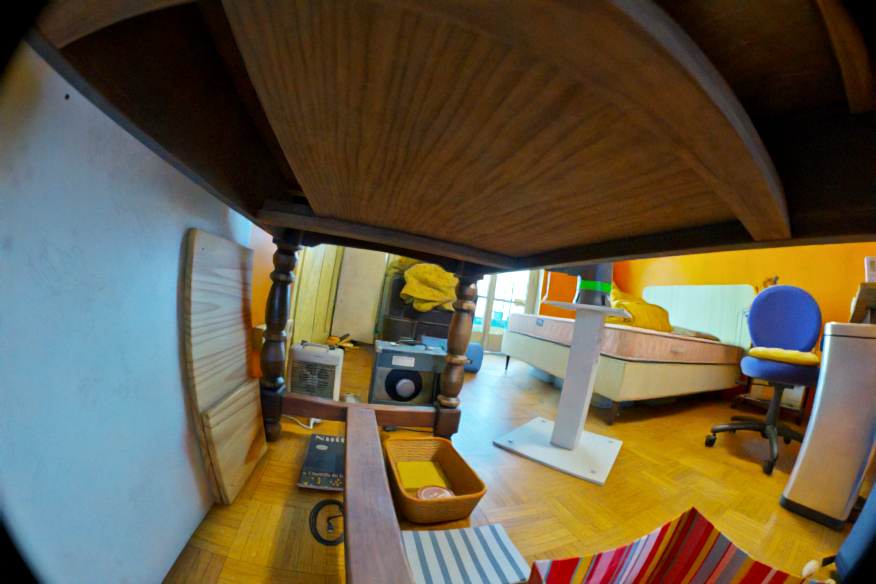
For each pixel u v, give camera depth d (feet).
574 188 0.827
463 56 0.394
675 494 1.945
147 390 0.889
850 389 0.709
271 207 1.636
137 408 0.791
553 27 0.235
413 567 1.221
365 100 0.550
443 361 3.759
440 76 0.456
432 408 2.873
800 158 0.359
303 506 1.592
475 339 11.090
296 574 0.983
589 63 0.277
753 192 0.376
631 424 4.168
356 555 0.874
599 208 0.926
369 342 7.944
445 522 1.749
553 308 11.642
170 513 0.795
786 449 2.114
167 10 0.263
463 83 0.468
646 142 0.495
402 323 6.593
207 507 1.156
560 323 5.878
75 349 0.462
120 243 0.721
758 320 3.245
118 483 0.524
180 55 0.429
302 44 0.363
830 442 0.775
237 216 1.877
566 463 2.756
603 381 4.336
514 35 0.264
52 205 0.308
